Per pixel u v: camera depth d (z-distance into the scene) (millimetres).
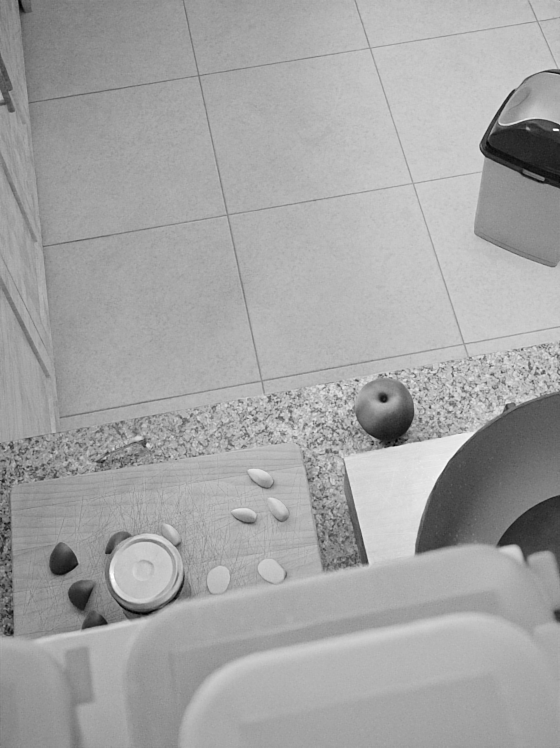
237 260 2054
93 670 342
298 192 2130
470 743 214
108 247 2076
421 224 2085
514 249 2033
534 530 856
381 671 223
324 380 1923
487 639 225
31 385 1636
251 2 2393
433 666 223
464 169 2149
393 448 955
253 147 2189
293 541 986
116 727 333
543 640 230
